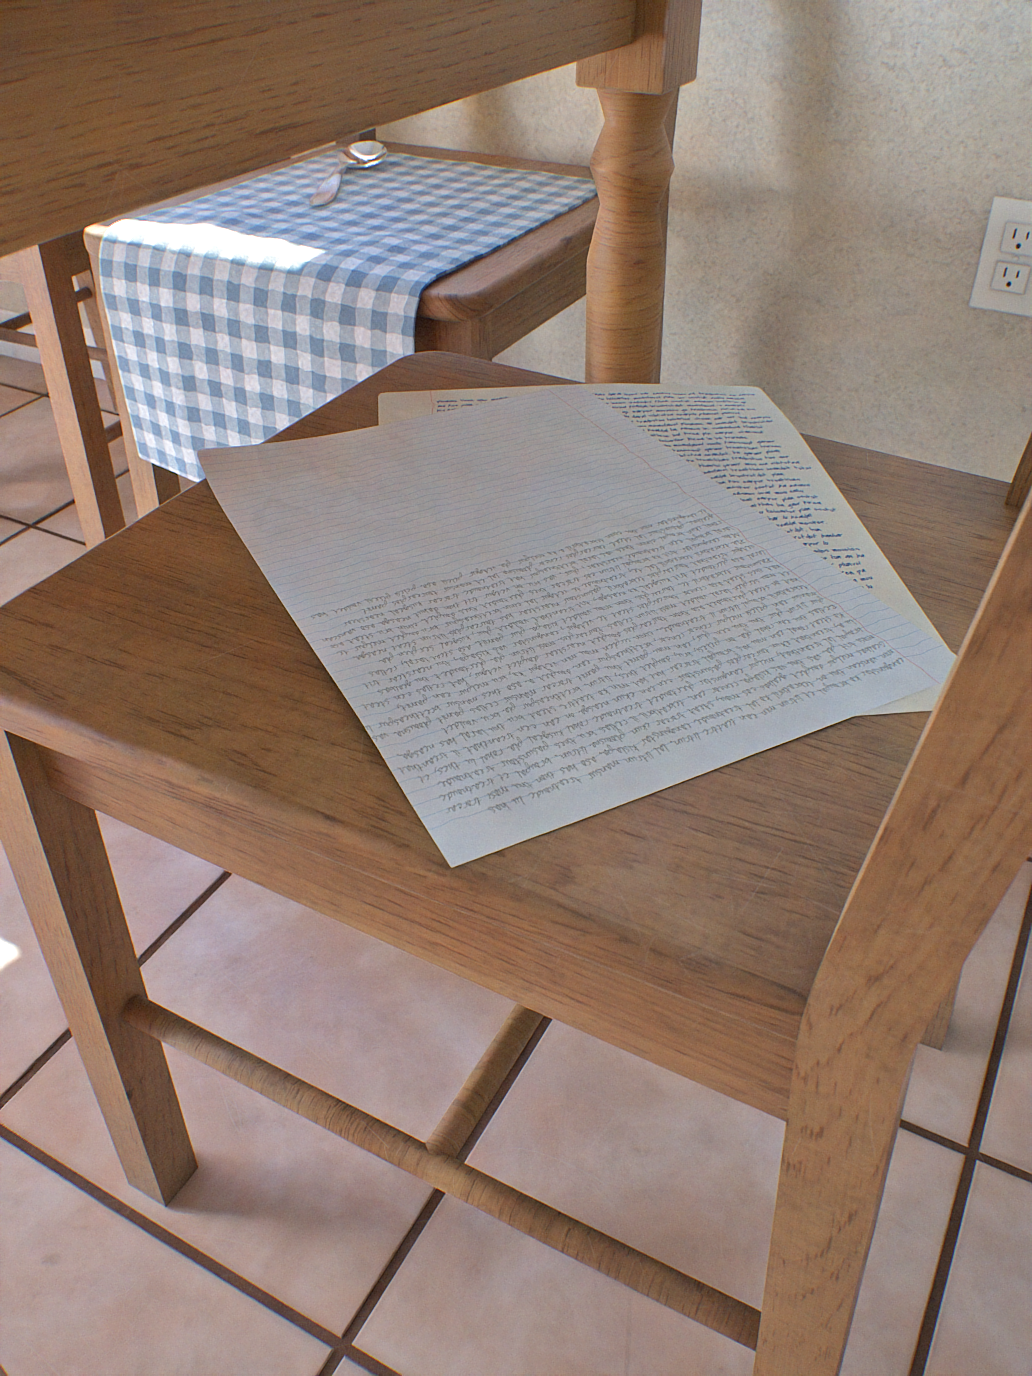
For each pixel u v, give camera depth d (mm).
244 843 472
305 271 913
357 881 445
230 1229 747
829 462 641
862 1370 675
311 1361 680
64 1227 746
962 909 295
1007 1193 764
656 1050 410
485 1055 618
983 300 1165
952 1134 800
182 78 411
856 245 1202
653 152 785
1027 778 264
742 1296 711
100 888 590
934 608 523
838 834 407
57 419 1197
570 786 426
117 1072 659
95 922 595
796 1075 366
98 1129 804
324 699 469
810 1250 419
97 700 469
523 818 413
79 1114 813
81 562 556
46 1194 764
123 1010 642
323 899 465
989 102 1067
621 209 812
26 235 373
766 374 1333
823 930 372
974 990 900
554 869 394
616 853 400
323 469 632
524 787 426
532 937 391
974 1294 710
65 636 506
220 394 1006
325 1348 687
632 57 739
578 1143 797
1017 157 1082
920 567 551
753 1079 391
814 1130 377
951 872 290
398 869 404
